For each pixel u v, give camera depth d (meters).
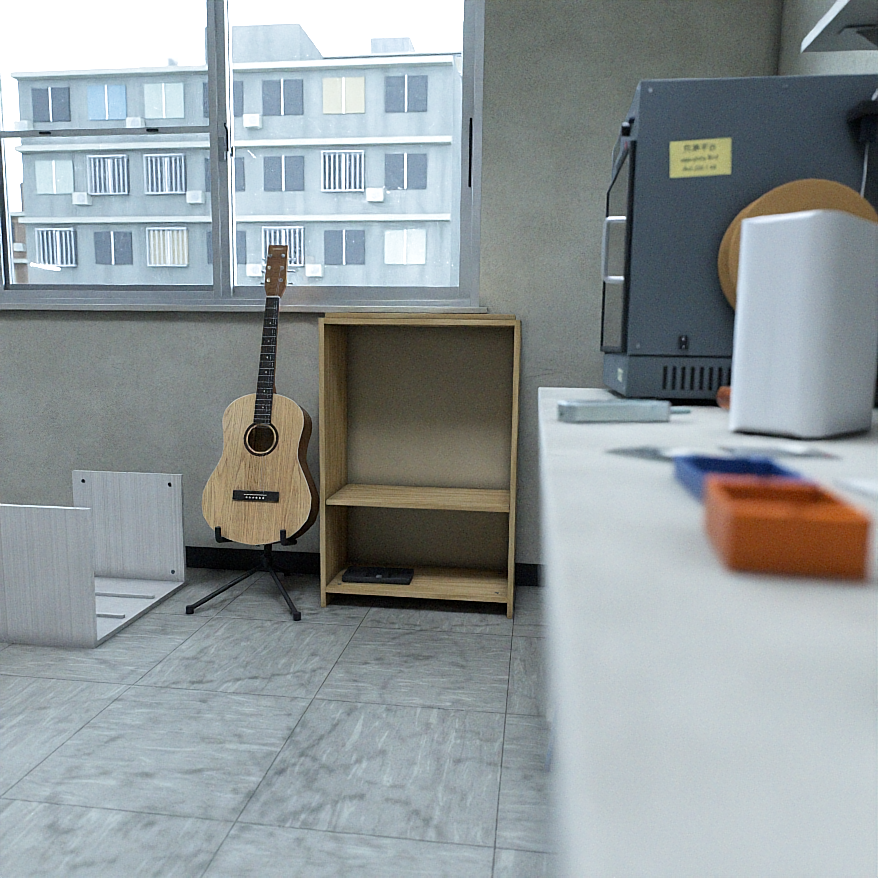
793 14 2.102
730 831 0.136
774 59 2.225
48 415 2.683
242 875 1.142
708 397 1.097
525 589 2.499
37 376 2.669
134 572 2.496
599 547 0.326
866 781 0.152
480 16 2.324
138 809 1.299
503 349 2.400
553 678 0.200
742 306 0.741
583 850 0.130
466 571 2.475
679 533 0.352
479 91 2.354
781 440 0.713
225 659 1.917
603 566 0.298
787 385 0.711
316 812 1.298
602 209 2.345
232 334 2.555
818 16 1.909
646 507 0.408
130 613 2.186
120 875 1.138
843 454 0.624
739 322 0.746
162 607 2.283
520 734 1.568
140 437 2.648
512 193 2.374
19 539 1.958
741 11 2.220
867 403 0.784
